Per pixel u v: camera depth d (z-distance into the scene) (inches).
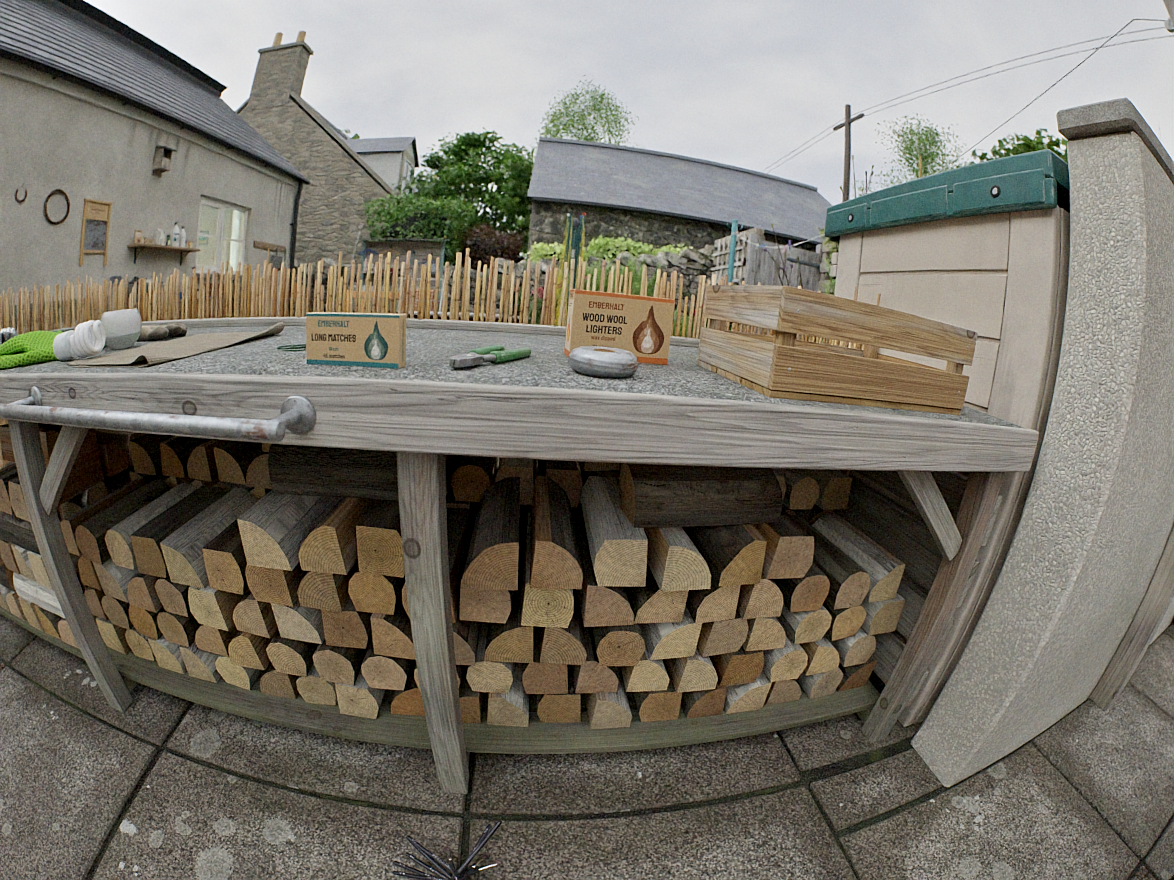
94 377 13.48
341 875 16.08
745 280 207.91
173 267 132.39
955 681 25.54
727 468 28.17
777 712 29.82
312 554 22.24
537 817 23.37
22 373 12.72
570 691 28.03
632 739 27.41
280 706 24.64
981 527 23.49
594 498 29.74
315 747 24.71
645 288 45.84
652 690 28.49
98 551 20.34
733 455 18.12
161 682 22.20
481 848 18.59
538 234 292.11
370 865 17.34
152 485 28.13
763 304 20.71
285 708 24.62
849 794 23.98
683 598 26.52
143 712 21.04
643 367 25.27
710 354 26.84
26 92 36.11
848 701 30.33
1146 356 14.50
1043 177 18.51
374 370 18.20
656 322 26.42
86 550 20.24
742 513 27.11
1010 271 23.54
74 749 14.22
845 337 19.86
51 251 68.99
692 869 19.63
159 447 30.76
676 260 253.83
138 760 17.00
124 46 94.46
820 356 19.94
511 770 26.55
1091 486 17.48
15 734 11.07
